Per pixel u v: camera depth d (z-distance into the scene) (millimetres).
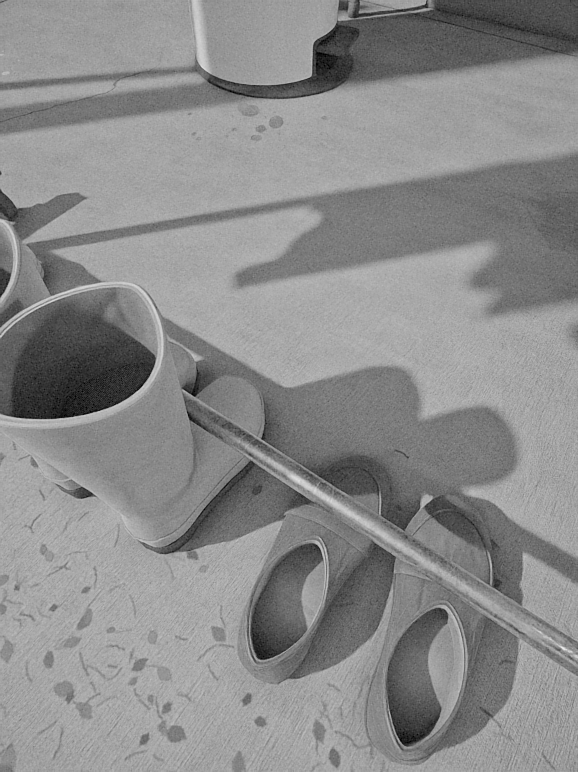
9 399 328
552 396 691
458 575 395
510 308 782
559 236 877
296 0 1022
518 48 1285
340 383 704
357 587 552
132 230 890
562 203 928
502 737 475
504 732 478
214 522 593
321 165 999
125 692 497
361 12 1414
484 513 598
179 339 750
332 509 431
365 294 800
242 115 1106
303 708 489
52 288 810
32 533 586
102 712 488
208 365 722
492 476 624
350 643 521
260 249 861
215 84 1175
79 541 581
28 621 533
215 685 500
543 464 633
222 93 1161
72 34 1340
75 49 1290
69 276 825
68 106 1130
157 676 505
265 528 589
